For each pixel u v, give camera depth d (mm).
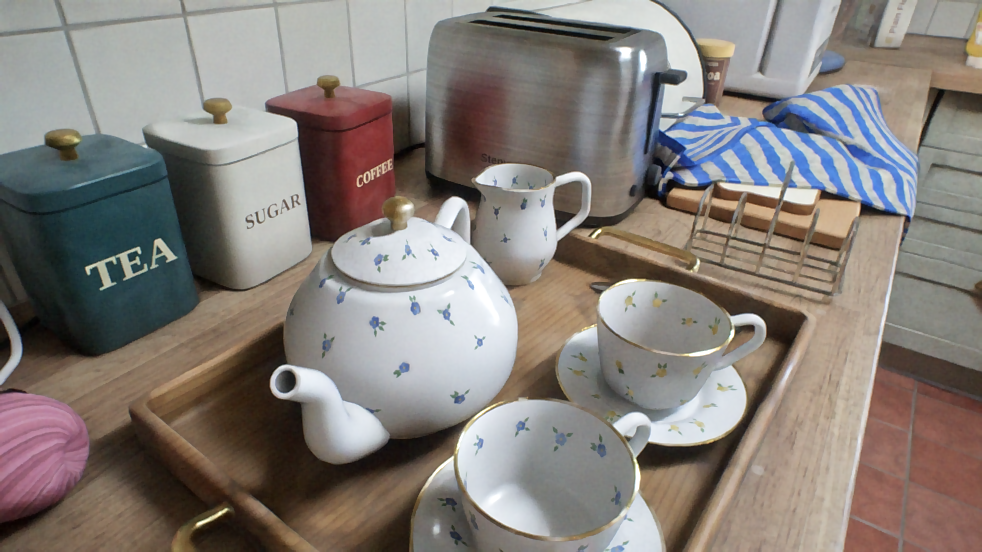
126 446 389
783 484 381
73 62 495
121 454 383
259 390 427
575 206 668
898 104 1195
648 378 380
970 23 1876
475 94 669
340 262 351
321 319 345
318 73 703
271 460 374
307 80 693
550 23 721
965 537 1425
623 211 680
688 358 364
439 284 348
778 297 569
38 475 313
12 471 306
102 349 461
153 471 372
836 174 749
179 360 462
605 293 419
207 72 590
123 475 369
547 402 326
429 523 320
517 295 544
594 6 931
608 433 311
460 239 380
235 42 605
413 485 361
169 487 363
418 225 367
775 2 1097
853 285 593
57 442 323
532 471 342
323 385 288
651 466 380
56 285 431
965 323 1721
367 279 338
